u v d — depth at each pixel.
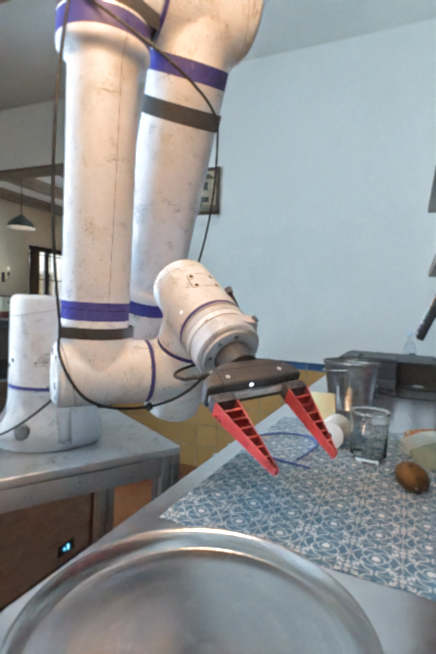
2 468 0.692
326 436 0.480
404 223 2.401
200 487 0.713
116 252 0.598
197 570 0.489
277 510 0.643
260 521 0.608
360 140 2.487
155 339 0.675
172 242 0.775
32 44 2.702
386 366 1.686
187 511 0.628
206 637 0.393
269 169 2.712
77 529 1.989
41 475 0.683
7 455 0.750
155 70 0.663
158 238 0.764
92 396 0.608
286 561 0.499
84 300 0.588
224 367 0.518
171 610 0.425
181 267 0.655
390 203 2.428
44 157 3.478
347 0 2.210
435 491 0.741
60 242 8.705
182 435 3.010
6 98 3.435
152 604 0.432
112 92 0.571
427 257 2.358
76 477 0.718
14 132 3.605
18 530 1.670
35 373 0.777
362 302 2.500
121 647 0.378
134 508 2.507
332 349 2.576
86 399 0.599
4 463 0.713
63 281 0.605
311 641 0.394
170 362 0.649
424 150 2.354
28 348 0.777
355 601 0.421
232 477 0.760
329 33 2.468
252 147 2.755
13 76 3.095
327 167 2.565
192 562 0.504
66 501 1.898
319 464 0.843
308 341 2.634
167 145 0.694
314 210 2.602
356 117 2.493
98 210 0.579
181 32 0.626
